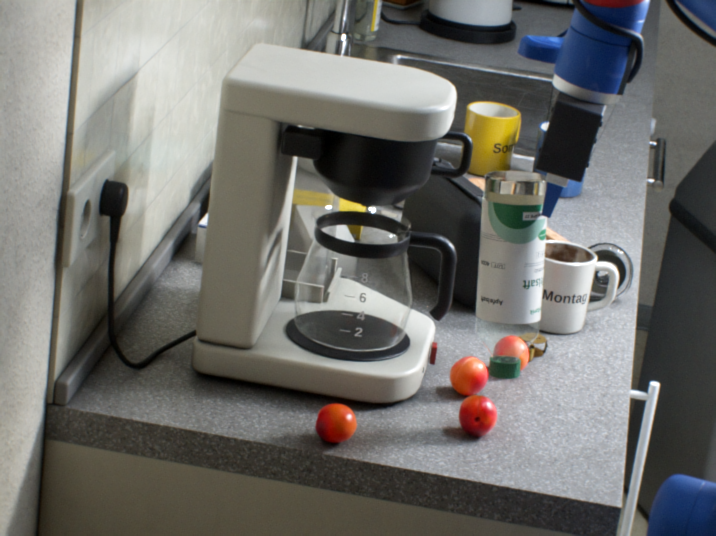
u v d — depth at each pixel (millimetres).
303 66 2196
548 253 2524
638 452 2631
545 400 2302
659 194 4866
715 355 3755
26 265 1964
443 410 2243
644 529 3996
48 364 2117
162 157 2470
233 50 2817
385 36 3736
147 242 2469
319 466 2112
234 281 2197
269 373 2223
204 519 2154
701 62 4742
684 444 3872
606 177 3106
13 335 1961
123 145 2252
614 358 2442
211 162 2798
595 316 2562
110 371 2230
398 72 2221
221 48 2726
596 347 2467
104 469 2151
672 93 4777
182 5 2432
